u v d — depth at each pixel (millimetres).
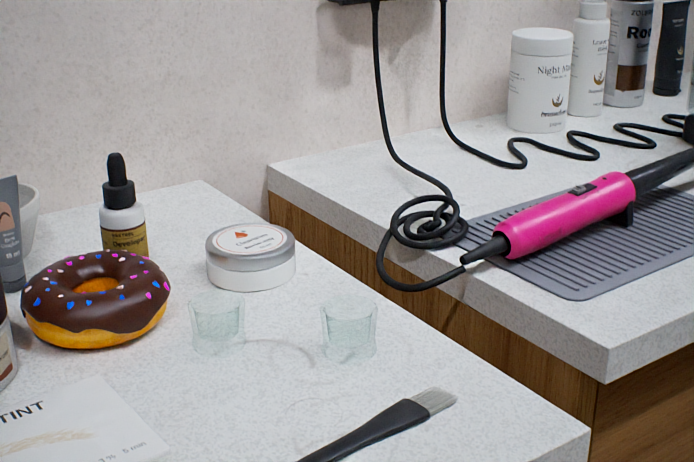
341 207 808
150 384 536
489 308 660
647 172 750
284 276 656
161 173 850
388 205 803
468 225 749
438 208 738
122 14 780
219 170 885
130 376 544
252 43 861
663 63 1127
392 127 993
